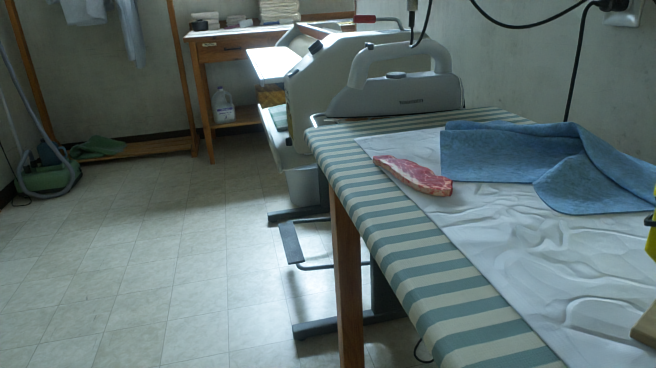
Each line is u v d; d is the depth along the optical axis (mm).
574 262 369
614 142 729
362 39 1124
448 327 312
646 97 659
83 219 2503
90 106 3540
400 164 571
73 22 3001
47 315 1724
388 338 1512
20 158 3022
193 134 3459
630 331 285
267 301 1735
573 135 581
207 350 1507
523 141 609
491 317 319
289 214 2334
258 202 2580
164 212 2528
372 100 870
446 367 289
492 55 1039
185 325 1631
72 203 2720
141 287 1866
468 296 342
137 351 1519
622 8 659
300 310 1674
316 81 1139
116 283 1903
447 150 633
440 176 529
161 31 3449
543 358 281
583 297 327
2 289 1904
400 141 689
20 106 3121
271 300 1739
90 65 3427
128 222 2436
